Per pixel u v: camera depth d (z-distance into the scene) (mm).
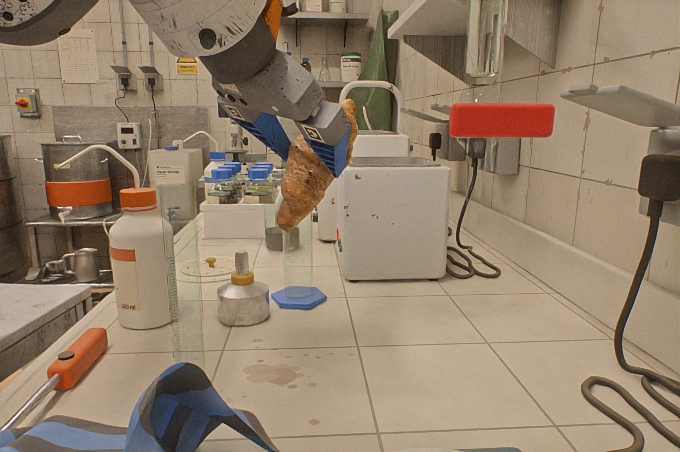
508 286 721
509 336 554
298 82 370
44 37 296
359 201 696
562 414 407
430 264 726
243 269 584
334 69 2791
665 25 503
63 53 2666
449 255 860
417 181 696
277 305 643
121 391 438
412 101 1686
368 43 2772
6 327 591
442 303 653
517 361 496
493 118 149
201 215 1243
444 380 459
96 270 2363
